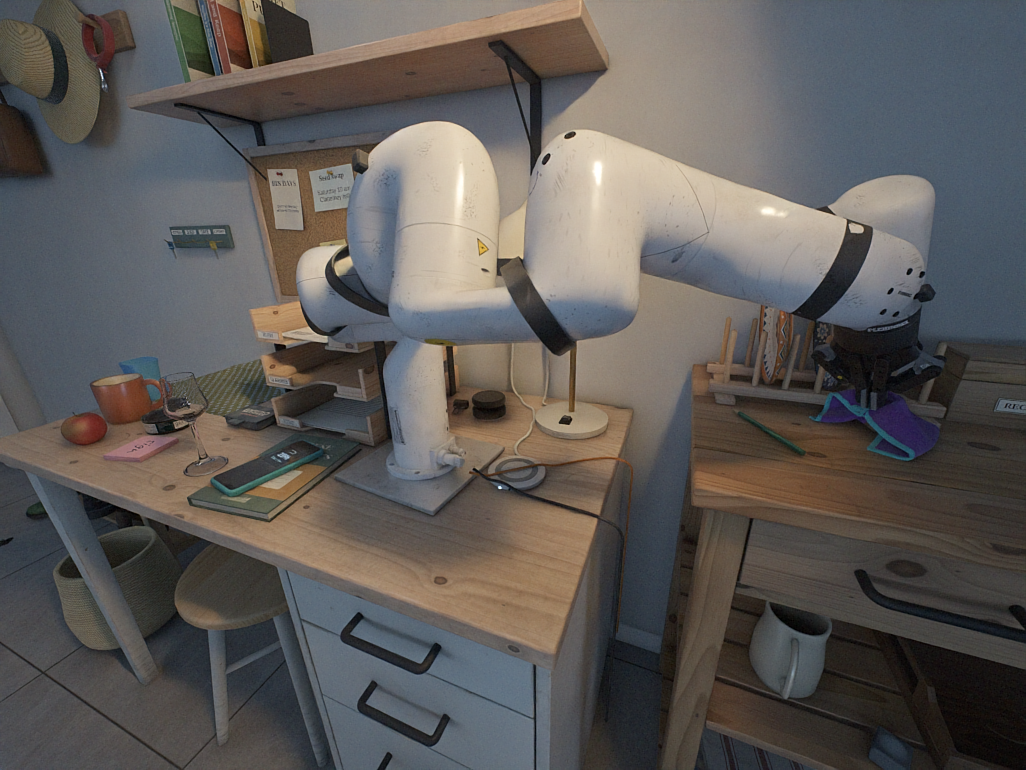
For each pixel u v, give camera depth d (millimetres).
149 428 821
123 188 1326
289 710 1015
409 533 547
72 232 1513
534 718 476
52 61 1117
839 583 432
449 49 644
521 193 866
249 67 856
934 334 692
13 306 1879
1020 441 519
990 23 559
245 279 1260
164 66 1100
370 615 526
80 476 689
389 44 659
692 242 297
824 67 633
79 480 679
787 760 756
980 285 650
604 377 936
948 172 621
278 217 1111
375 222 352
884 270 307
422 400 621
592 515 571
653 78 716
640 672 1090
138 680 1089
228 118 984
